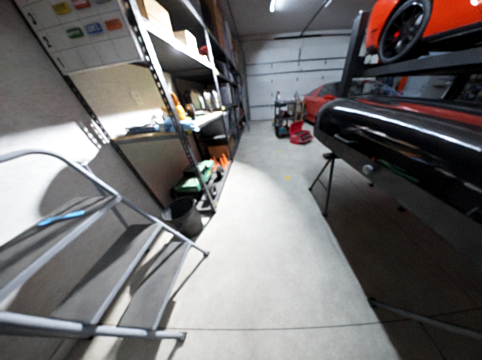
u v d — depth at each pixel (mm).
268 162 2212
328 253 909
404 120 507
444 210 357
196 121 1137
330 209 1247
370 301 658
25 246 357
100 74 809
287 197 1440
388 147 526
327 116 1011
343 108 874
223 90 2143
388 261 826
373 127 610
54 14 467
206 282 816
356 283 747
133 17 503
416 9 1281
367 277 766
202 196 1464
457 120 392
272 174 1874
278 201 1398
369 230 1027
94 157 767
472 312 572
